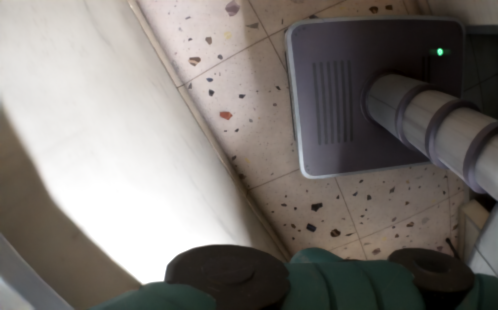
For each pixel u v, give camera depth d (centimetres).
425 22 60.5
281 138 109.9
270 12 89.0
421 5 78.5
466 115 33.9
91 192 41.8
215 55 97.5
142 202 54.3
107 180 47.0
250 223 108.6
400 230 126.4
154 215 56.1
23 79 34.1
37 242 27.6
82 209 38.3
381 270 5.0
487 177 26.9
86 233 36.9
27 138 32.2
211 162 99.3
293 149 111.5
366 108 72.1
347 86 71.4
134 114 64.9
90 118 48.6
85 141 45.1
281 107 104.3
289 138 109.6
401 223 124.4
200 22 92.4
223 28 92.9
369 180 114.8
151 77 81.5
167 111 83.1
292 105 83.4
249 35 93.4
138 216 51.1
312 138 79.0
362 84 70.6
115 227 43.7
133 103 66.3
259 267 5.2
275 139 110.3
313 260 12.6
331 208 122.9
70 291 28.8
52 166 35.5
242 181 120.3
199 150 93.9
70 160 39.8
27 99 34.1
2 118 28.4
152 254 49.5
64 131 40.6
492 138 27.5
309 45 67.6
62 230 32.7
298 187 119.2
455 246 130.4
